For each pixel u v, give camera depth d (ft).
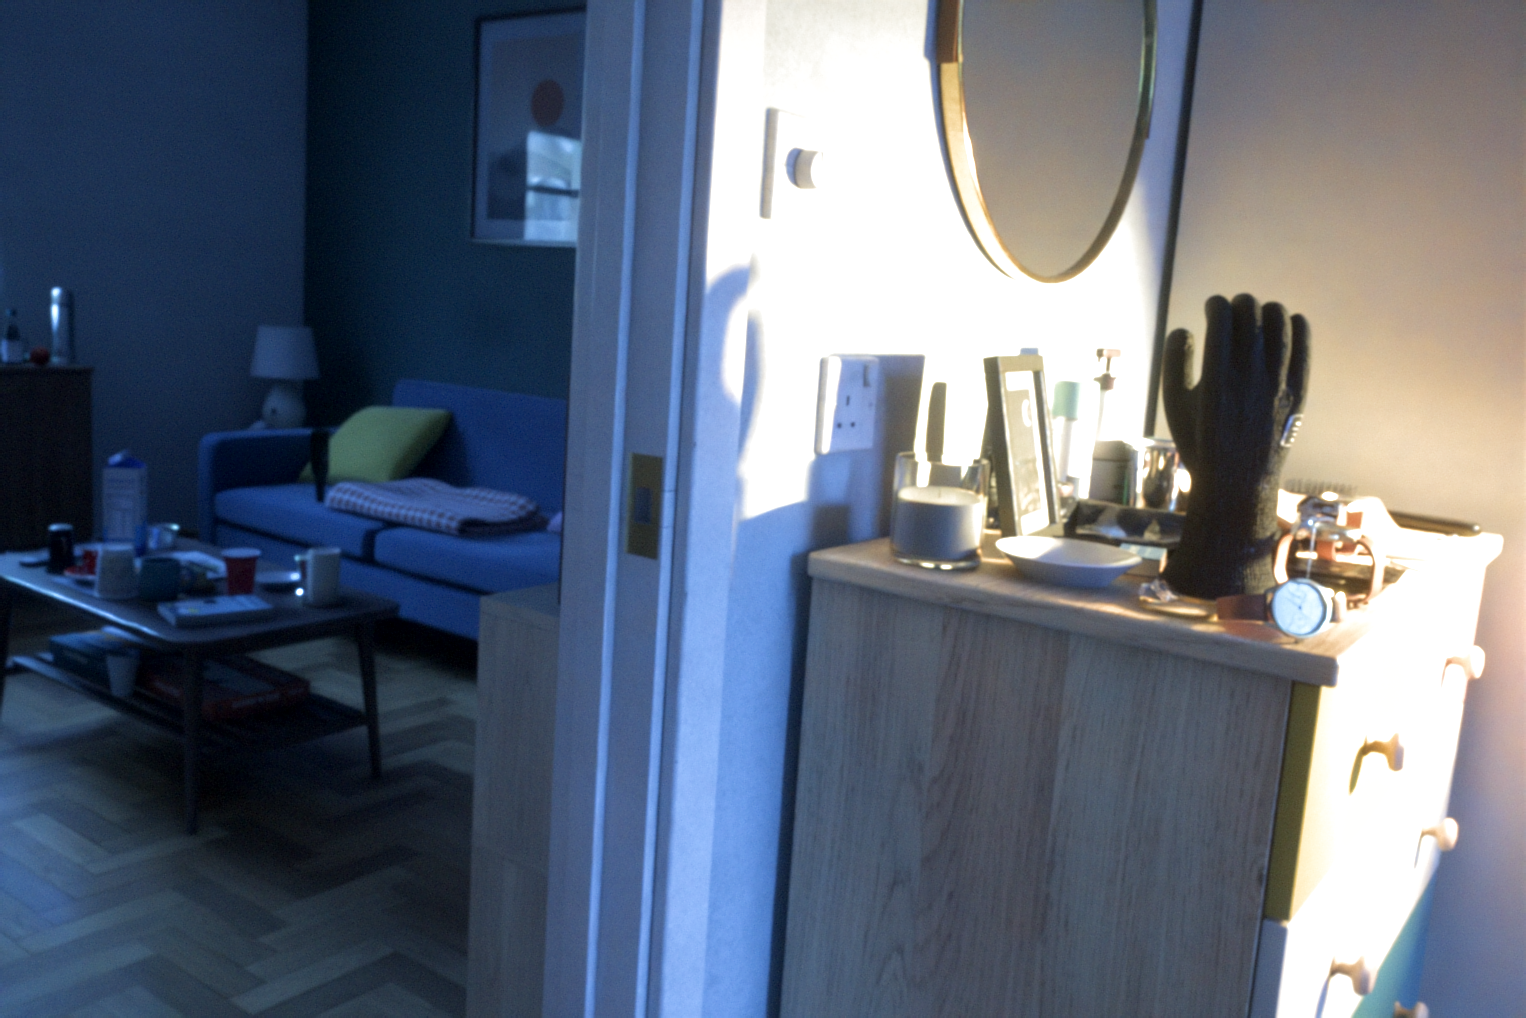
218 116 16.388
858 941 3.732
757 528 3.569
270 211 17.150
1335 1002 3.654
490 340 15.566
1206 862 3.103
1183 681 3.100
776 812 3.855
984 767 3.441
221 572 10.253
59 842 8.485
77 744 10.206
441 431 14.918
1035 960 3.397
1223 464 3.373
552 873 3.590
